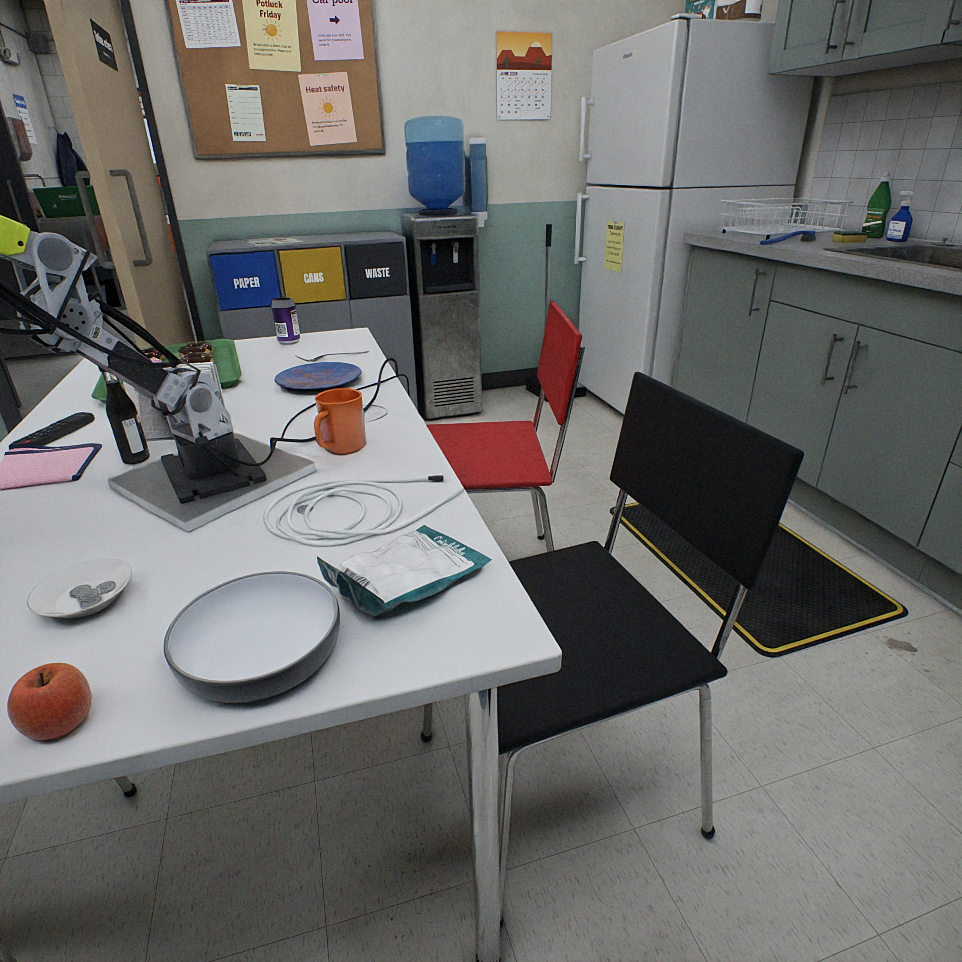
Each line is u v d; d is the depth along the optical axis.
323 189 2.870
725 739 1.386
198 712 0.560
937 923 1.030
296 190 2.840
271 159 2.755
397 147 2.879
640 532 2.157
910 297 1.672
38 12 6.215
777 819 1.212
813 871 1.119
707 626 1.725
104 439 1.148
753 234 2.426
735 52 2.307
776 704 1.471
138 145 2.378
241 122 2.646
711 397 2.593
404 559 0.703
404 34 2.683
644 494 1.134
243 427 1.181
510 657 0.614
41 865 1.162
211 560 0.780
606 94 2.733
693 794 1.268
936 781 1.271
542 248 3.296
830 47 2.017
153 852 1.184
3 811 1.264
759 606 1.779
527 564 1.241
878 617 1.726
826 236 2.328
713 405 2.589
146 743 0.530
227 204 2.785
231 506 0.887
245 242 2.738
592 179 2.981
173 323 2.552
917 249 2.056
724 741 1.382
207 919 1.073
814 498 2.210
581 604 1.125
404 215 2.895
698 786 1.284
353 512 0.880
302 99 2.672
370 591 0.635
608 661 0.995
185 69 2.507
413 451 1.061
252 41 2.528
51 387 3.858
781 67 2.256
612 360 3.080
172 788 1.309
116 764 0.520
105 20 2.125
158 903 1.098
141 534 0.841
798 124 2.508
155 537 0.833
